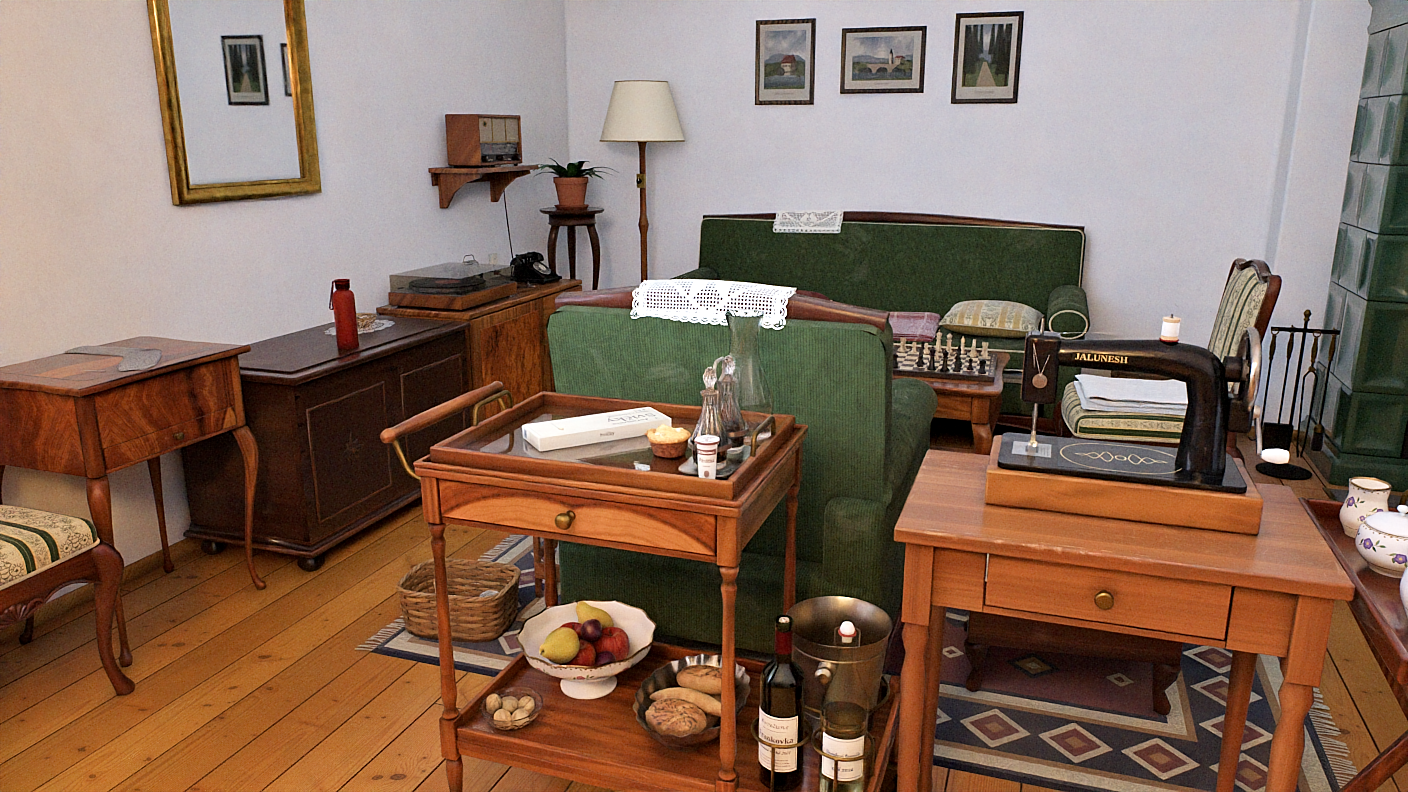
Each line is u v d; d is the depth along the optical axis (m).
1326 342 4.081
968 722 2.217
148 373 2.424
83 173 2.691
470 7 4.353
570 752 1.711
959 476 1.692
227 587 2.882
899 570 2.342
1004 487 1.547
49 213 2.609
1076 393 3.225
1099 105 4.459
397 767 2.069
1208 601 1.372
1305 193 4.062
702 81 5.026
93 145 2.712
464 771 2.057
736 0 4.874
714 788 1.620
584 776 1.707
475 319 3.773
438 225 4.261
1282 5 4.145
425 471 1.651
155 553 3.006
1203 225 4.435
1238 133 4.307
